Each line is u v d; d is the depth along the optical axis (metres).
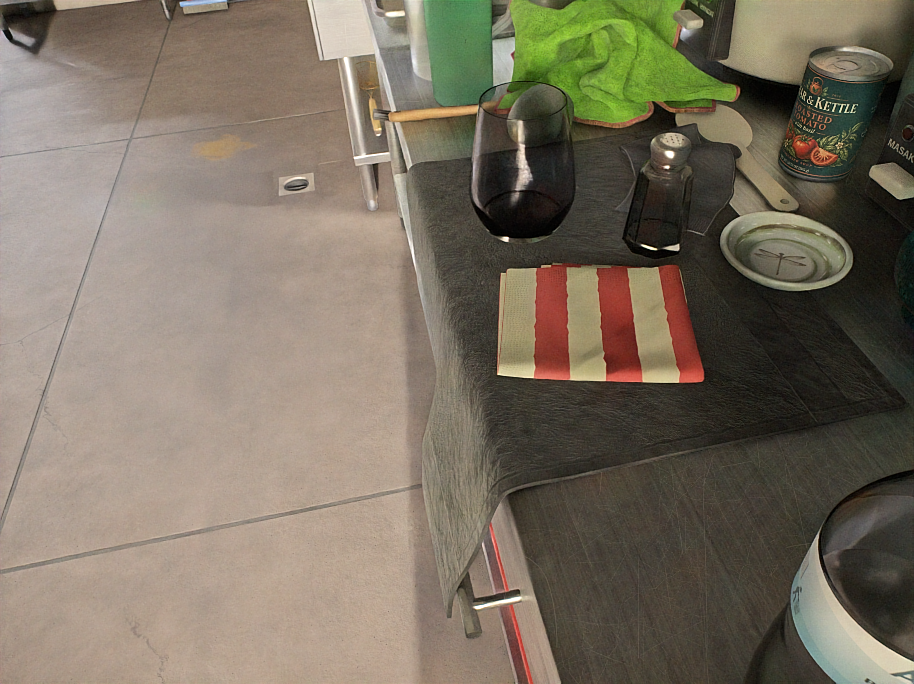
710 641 0.332
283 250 1.970
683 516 0.382
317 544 1.279
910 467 0.398
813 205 0.596
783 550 0.365
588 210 0.601
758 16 0.694
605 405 0.439
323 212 2.105
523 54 0.738
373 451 1.430
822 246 0.526
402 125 0.745
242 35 3.267
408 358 1.625
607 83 0.698
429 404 1.516
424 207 0.618
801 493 0.389
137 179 2.312
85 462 1.447
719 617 0.340
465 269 0.545
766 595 0.347
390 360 1.623
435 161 0.675
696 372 0.442
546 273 0.534
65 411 1.556
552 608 0.348
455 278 0.538
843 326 0.485
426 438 0.552
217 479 1.398
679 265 0.539
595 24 0.691
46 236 2.086
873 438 0.414
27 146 2.532
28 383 1.628
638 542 0.372
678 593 0.350
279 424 1.496
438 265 0.557
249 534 1.302
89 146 2.507
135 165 2.384
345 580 1.224
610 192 0.620
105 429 1.511
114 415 1.540
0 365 1.679
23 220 2.159
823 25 0.664
